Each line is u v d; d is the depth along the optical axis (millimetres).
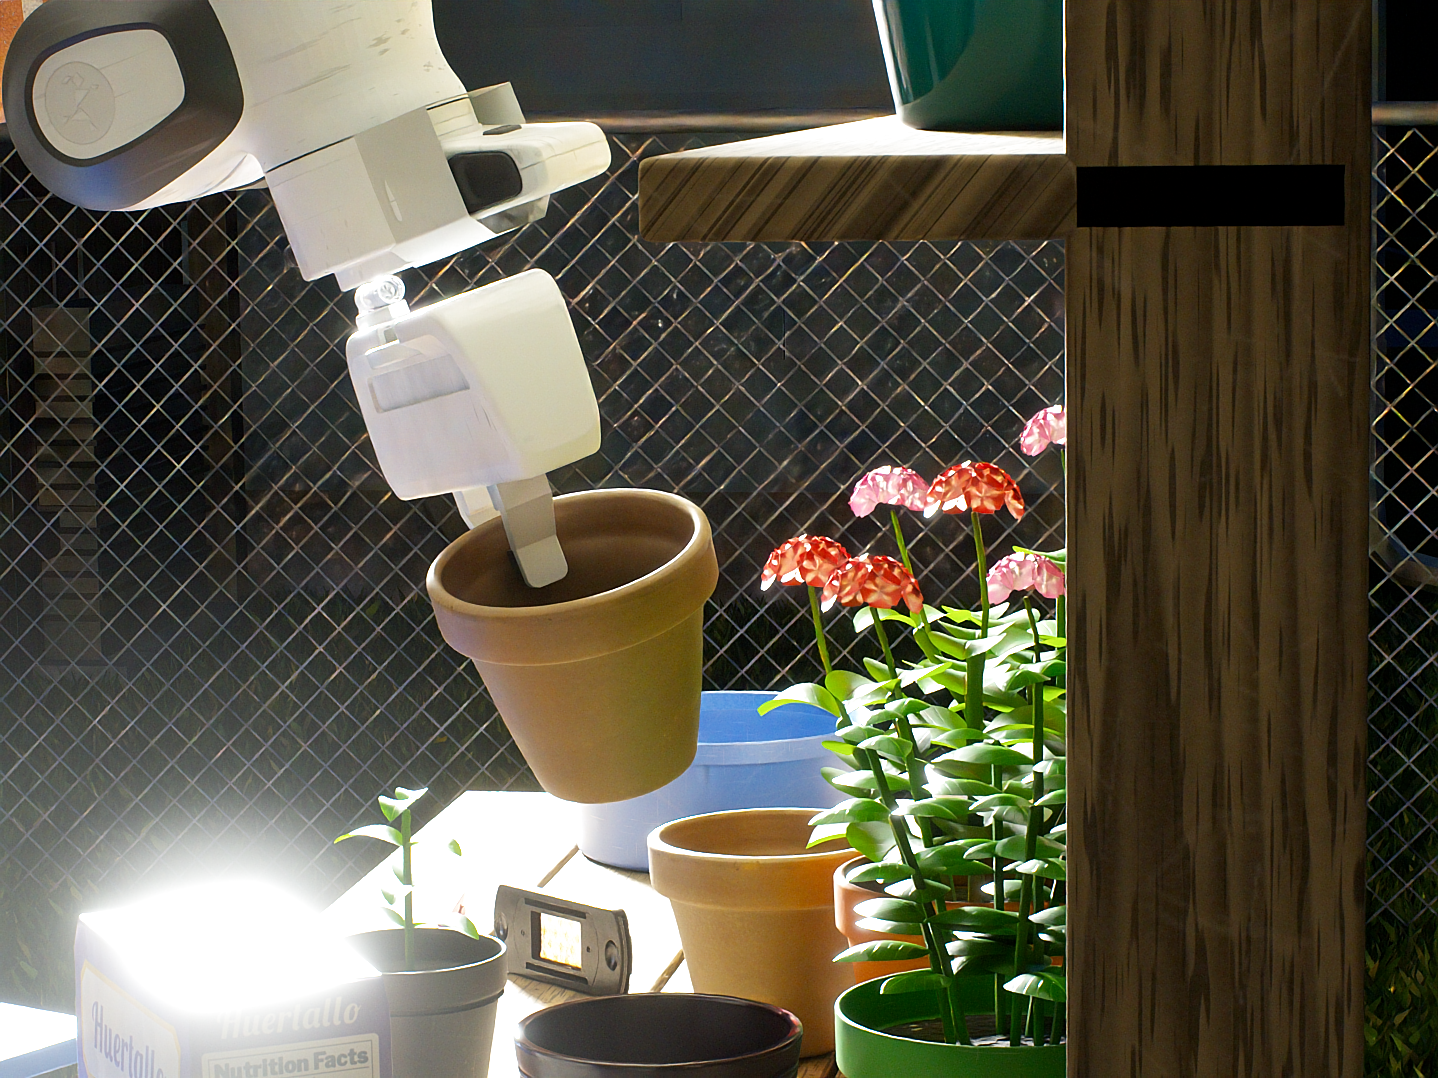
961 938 1396
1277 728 884
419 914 2024
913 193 882
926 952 1382
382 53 1493
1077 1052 902
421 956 1664
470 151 1478
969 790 1394
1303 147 865
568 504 1543
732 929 1696
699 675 1506
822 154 895
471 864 2146
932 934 1365
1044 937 1366
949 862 1356
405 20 1500
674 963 1918
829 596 1547
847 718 1608
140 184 1520
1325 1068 892
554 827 2245
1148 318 876
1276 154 866
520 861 2152
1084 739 892
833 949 1703
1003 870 1426
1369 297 869
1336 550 876
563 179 1480
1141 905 895
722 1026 1269
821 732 2231
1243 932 891
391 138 1481
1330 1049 891
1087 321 879
